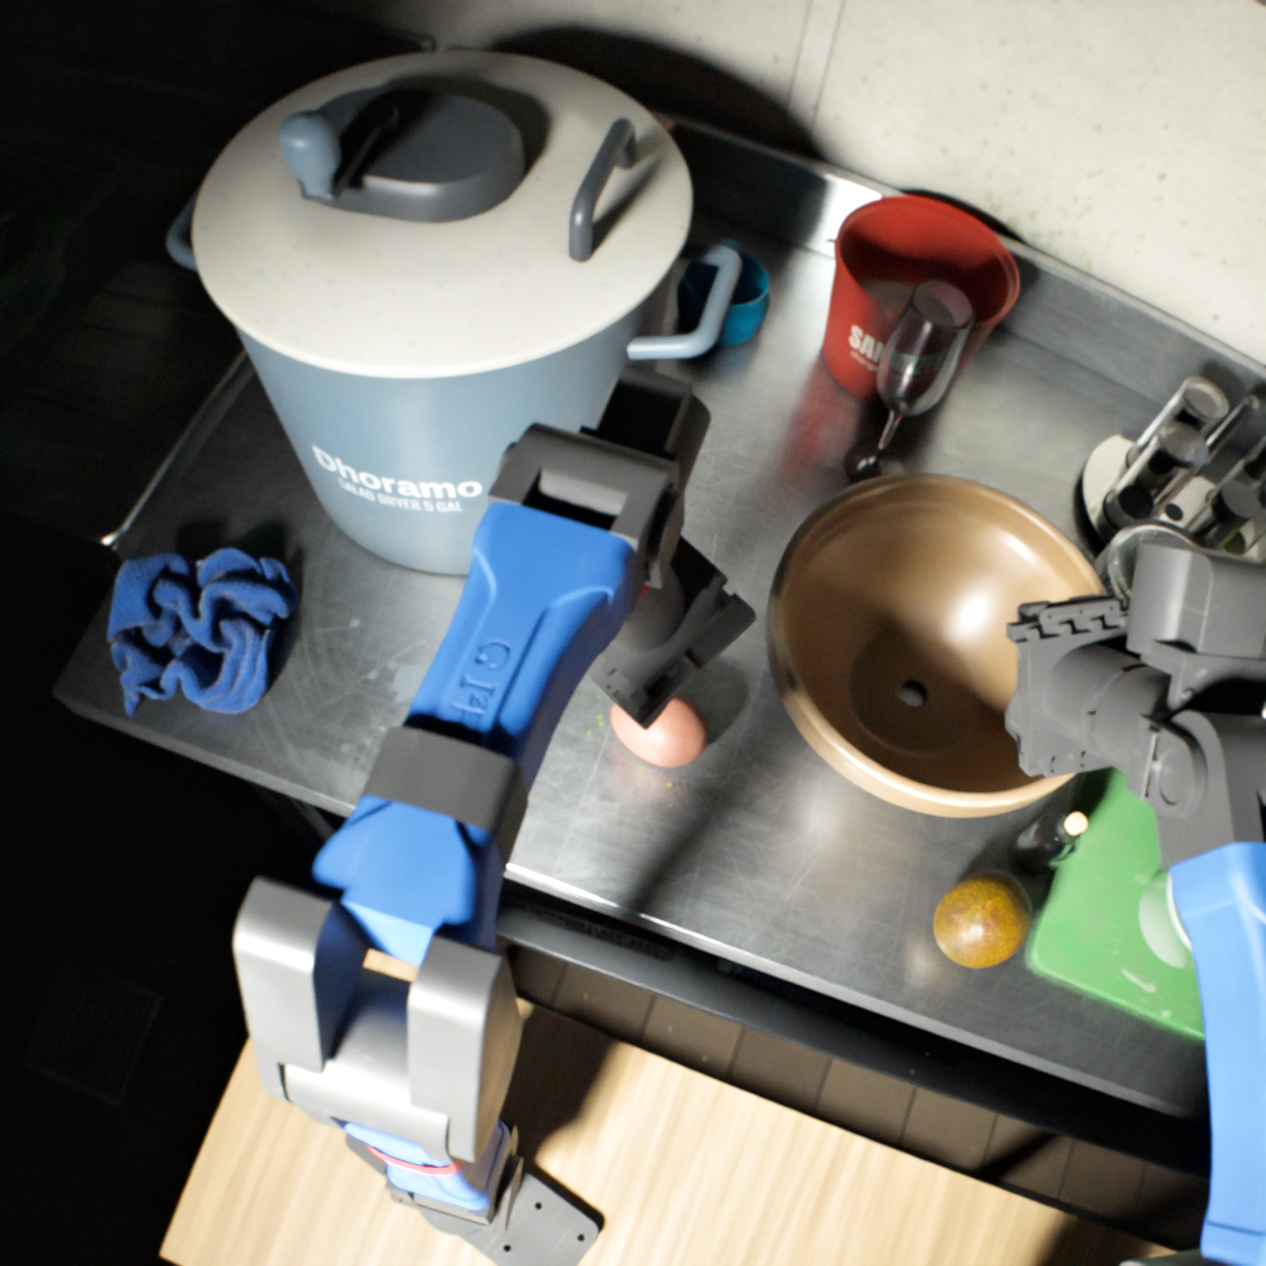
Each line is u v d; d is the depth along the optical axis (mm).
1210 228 794
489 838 332
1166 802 416
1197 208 779
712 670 807
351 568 752
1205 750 396
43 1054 1365
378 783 322
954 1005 796
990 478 915
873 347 822
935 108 761
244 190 505
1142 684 472
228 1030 1456
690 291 825
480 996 307
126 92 800
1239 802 384
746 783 793
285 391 563
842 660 817
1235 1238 384
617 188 561
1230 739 389
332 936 311
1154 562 434
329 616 740
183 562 680
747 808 789
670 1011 1634
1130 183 777
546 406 600
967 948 744
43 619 956
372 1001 356
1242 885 382
